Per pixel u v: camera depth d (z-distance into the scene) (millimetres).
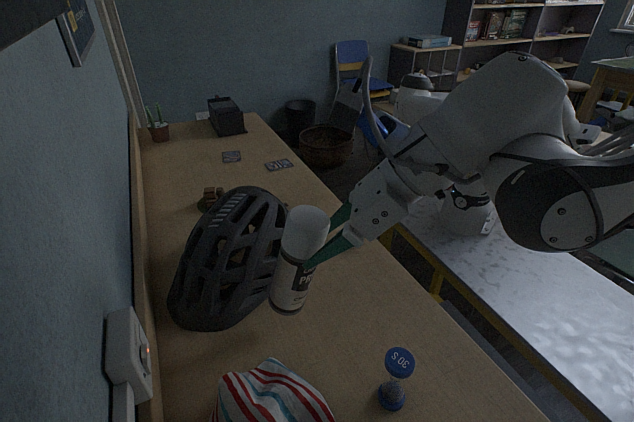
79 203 451
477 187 1029
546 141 360
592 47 4855
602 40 4731
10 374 216
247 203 705
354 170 3069
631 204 302
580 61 4570
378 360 587
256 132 1440
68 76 571
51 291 303
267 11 2956
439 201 1280
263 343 612
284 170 1160
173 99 2992
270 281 690
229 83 3126
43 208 332
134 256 698
